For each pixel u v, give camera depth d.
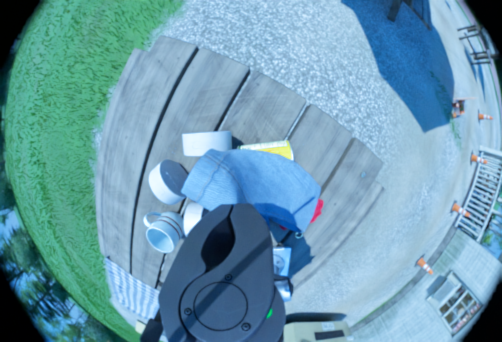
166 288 0.061
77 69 0.784
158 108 0.323
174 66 0.296
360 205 0.714
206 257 0.093
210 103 0.322
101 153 0.656
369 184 0.366
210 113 0.327
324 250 0.790
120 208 0.400
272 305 0.063
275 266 0.385
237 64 0.298
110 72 0.896
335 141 0.339
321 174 0.360
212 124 0.334
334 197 0.376
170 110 0.325
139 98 0.314
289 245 0.416
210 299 0.058
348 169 0.356
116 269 0.506
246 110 0.326
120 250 0.458
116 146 0.346
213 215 0.126
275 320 0.054
